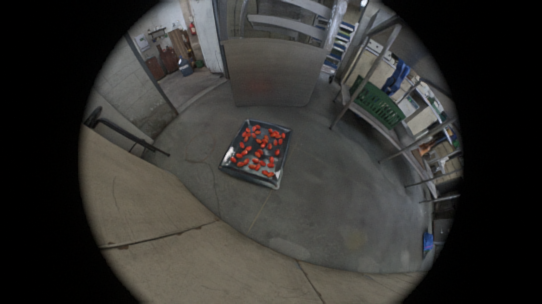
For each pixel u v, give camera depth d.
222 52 0.748
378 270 0.260
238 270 0.137
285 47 0.391
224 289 0.075
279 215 0.479
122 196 0.067
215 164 0.571
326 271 0.243
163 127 0.669
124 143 0.322
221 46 0.675
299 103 0.837
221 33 0.268
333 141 0.724
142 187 0.137
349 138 0.767
